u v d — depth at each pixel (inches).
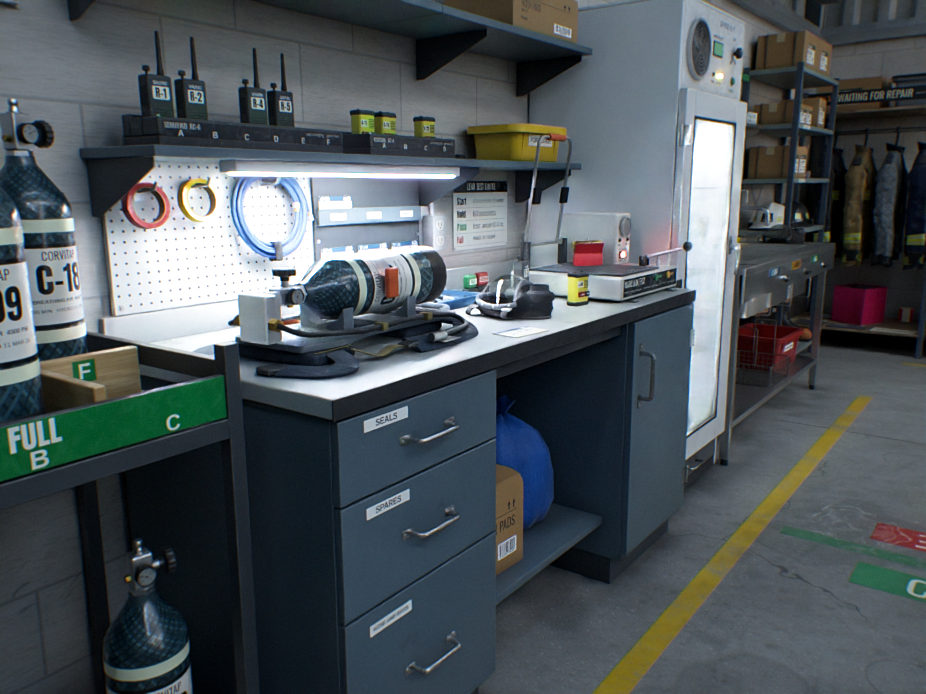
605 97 109.86
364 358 63.65
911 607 92.88
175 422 49.43
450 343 68.59
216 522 62.51
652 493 100.41
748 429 159.19
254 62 70.79
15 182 53.40
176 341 71.08
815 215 234.51
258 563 60.05
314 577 56.25
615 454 93.96
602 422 94.27
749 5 185.70
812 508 120.60
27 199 53.23
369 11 80.34
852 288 239.21
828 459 141.90
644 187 108.66
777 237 181.84
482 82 107.78
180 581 67.22
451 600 65.79
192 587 66.24
